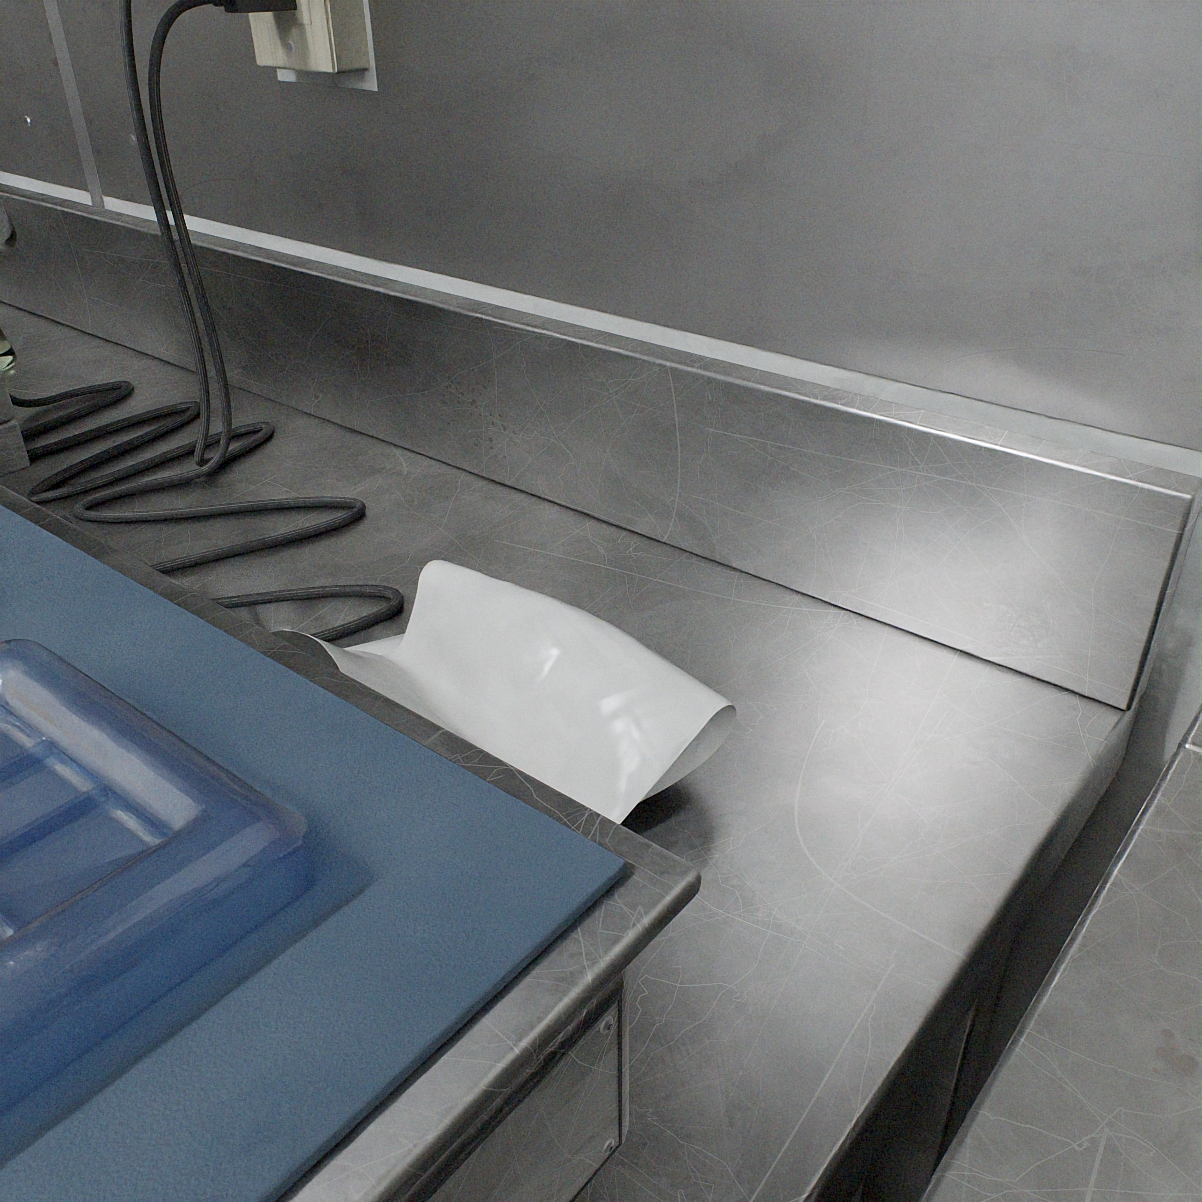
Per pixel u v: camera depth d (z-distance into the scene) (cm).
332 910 21.9
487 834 23.6
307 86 65.0
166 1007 19.9
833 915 36.3
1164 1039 24.1
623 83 51.4
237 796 24.7
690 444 54.1
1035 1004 25.0
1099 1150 22.0
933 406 48.4
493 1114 21.6
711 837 39.5
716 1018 33.0
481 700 44.6
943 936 35.5
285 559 57.1
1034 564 45.2
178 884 22.5
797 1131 29.9
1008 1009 60.3
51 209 84.3
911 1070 32.7
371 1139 18.2
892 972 34.3
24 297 93.4
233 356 76.7
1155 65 37.9
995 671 48.0
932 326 46.8
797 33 45.3
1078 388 44.0
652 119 51.2
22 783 25.2
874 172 45.6
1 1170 17.3
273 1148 17.6
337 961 20.8
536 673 42.8
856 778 42.1
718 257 52.1
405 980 20.4
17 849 23.4
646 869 23.3
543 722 42.2
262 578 55.4
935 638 49.7
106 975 20.6
